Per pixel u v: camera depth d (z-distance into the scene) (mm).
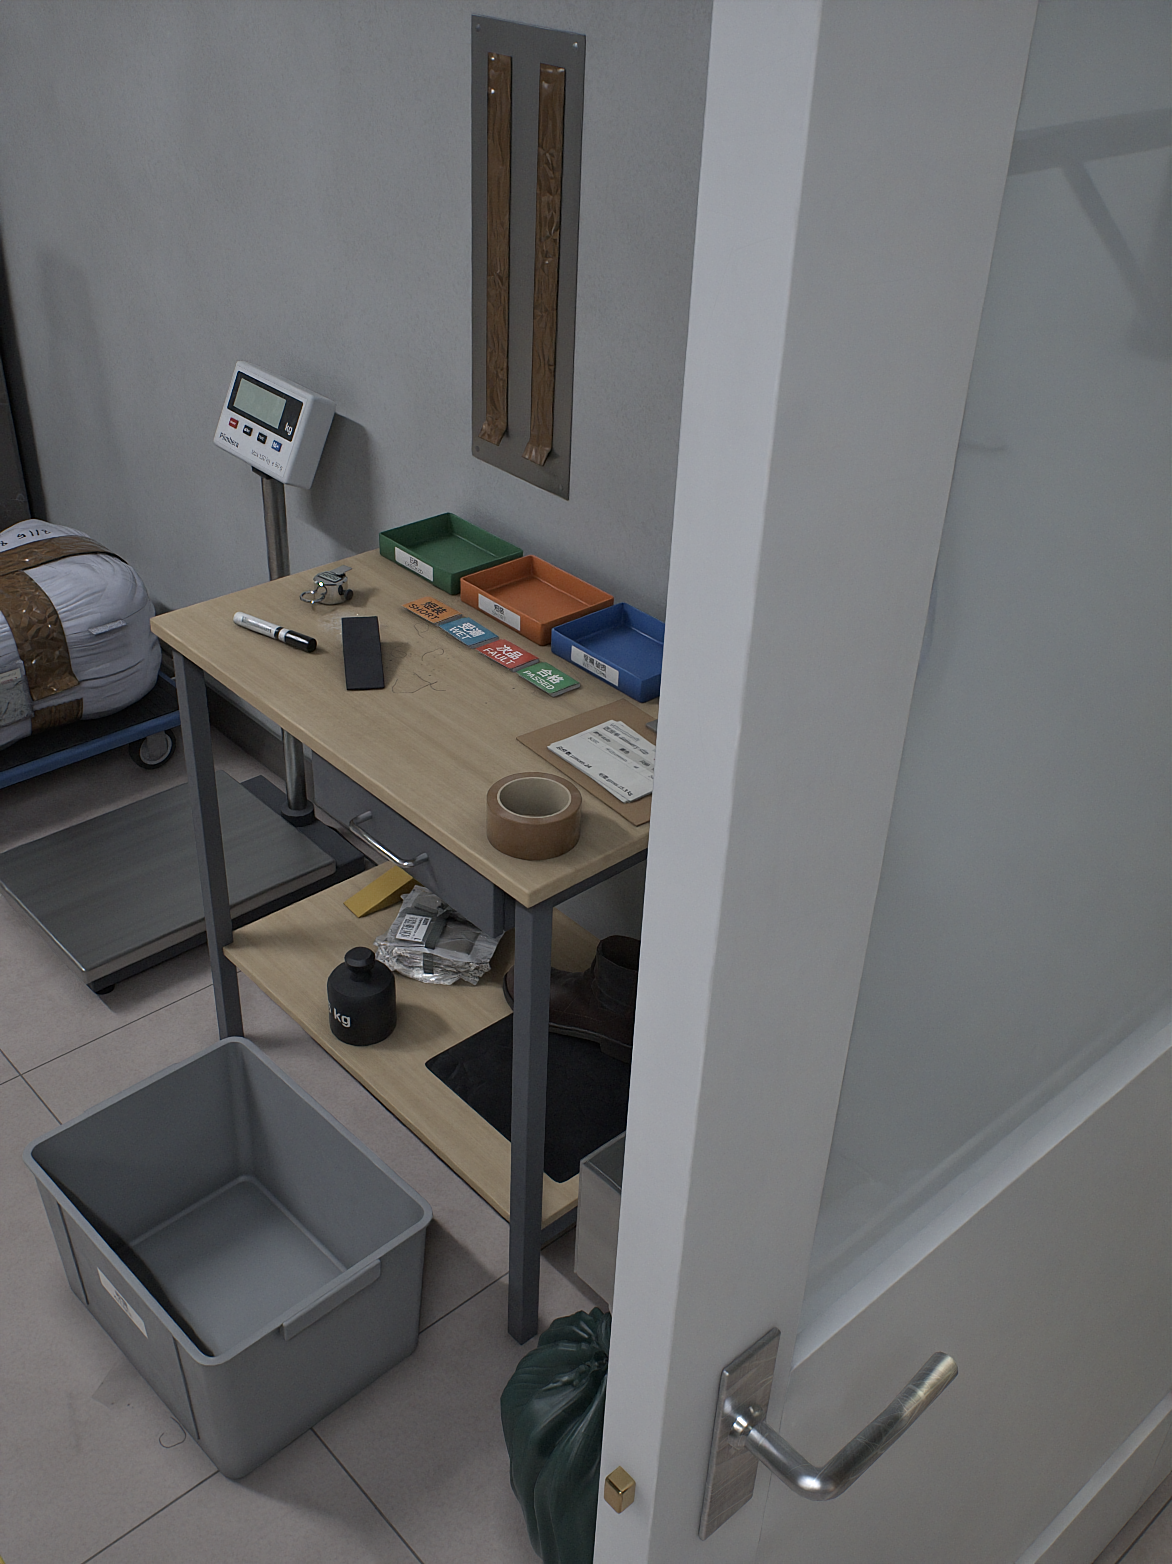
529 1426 1712
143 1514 1817
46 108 2934
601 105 1859
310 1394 1877
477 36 1976
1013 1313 1146
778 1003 637
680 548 519
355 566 2234
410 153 2163
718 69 437
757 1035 637
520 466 2220
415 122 2131
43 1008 2551
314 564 2771
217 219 2610
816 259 449
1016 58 472
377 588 2176
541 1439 1702
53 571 2919
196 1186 2194
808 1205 753
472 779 1766
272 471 2471
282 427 2459
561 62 1882
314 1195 2119
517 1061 1772
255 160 2461
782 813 573
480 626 2077
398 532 2276
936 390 521
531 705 1915
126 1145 2067
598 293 1977
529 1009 1710
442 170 2124
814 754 570
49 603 2856
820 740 569
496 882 1629
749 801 553
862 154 442
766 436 472
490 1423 1937
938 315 503
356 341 2425
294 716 1868
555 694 1936
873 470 516
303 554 2789
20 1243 2143
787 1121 694
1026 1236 1033
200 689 2126
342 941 2393
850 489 511
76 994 2584
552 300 2042
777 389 463
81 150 2888
